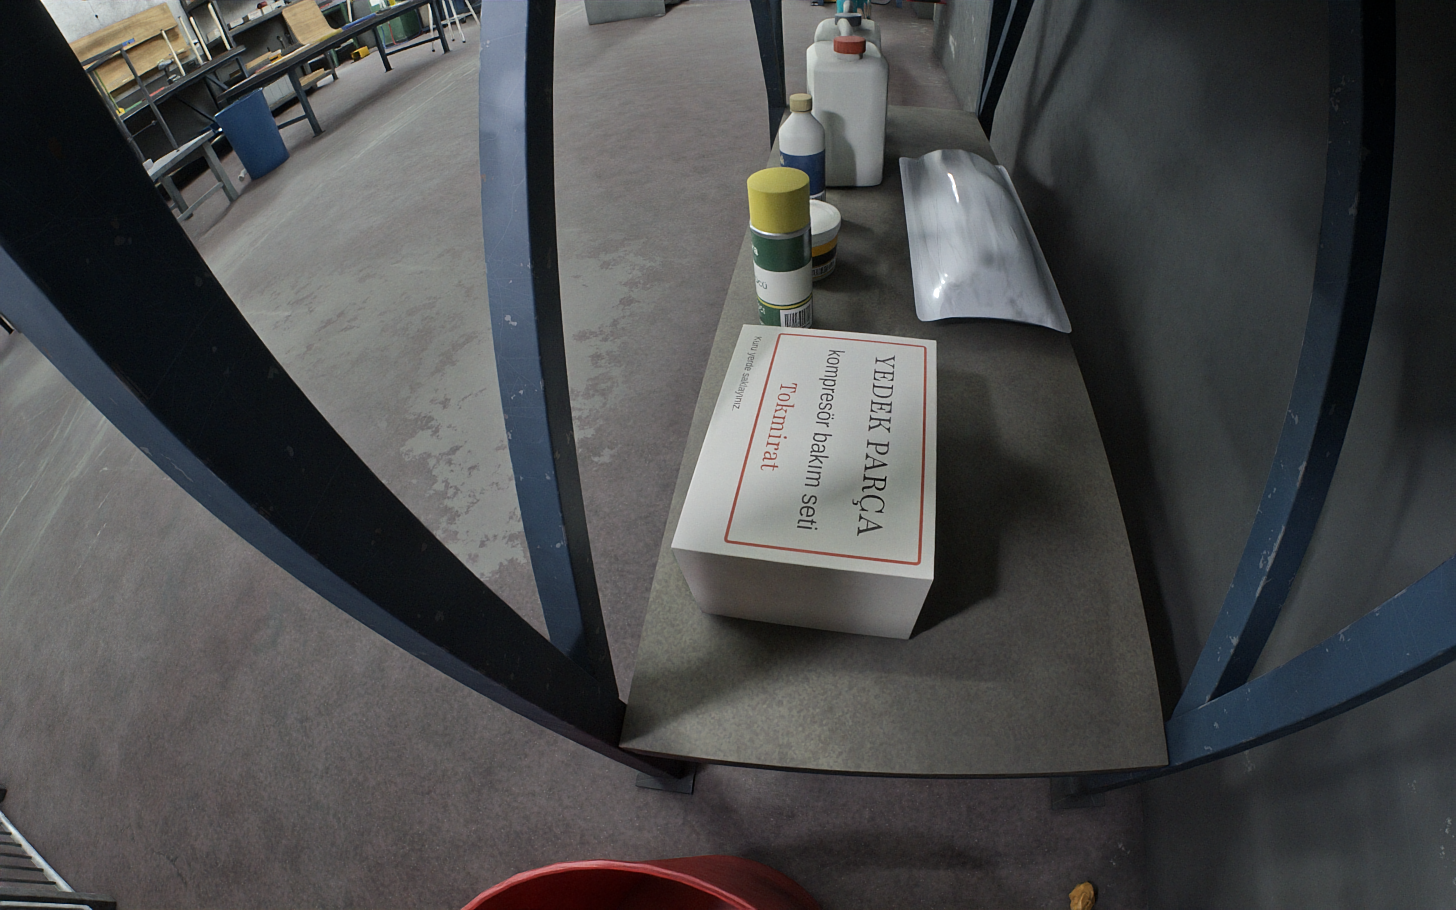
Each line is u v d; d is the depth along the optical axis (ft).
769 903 1.038
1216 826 1.393
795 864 1.851
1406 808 0.716
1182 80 1.657
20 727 1.728
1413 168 0.747
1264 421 1.433
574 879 1.120
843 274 2.511
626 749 1.405
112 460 3.242
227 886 1.546
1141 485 2.236
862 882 1.804
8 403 4.349
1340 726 0.990
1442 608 0.541
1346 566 1.062
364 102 9.697
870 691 1.450
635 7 10.747
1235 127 1.406
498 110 0.800
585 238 4.354
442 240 4.610
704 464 1.405
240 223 6.160
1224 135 1.476
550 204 0.939
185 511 2.856
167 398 0.298
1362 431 1.025
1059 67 2.904
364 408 3.319
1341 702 0.734
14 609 2.264
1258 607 1.062
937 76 6.897
